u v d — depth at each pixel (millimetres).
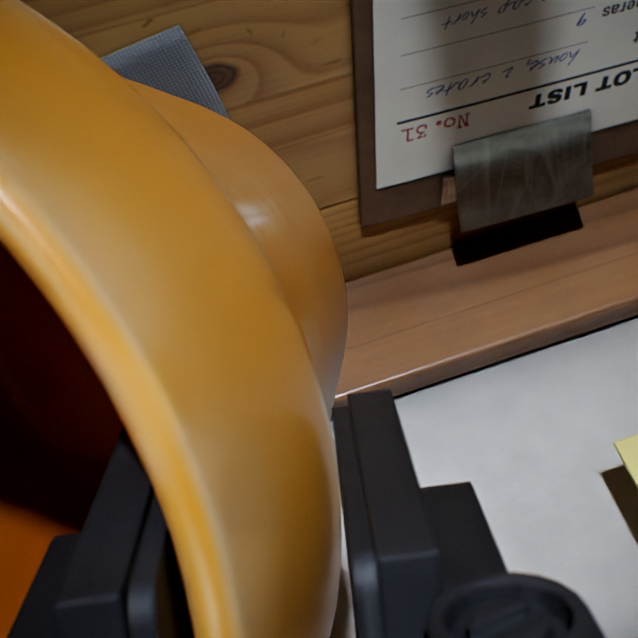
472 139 485
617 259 541
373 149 469
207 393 92
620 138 524
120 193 95
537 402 523
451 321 528
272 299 113
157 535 89
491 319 526
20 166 85
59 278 83
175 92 410
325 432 118
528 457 506
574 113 495
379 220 512
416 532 83
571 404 521
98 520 90
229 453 93
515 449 509
